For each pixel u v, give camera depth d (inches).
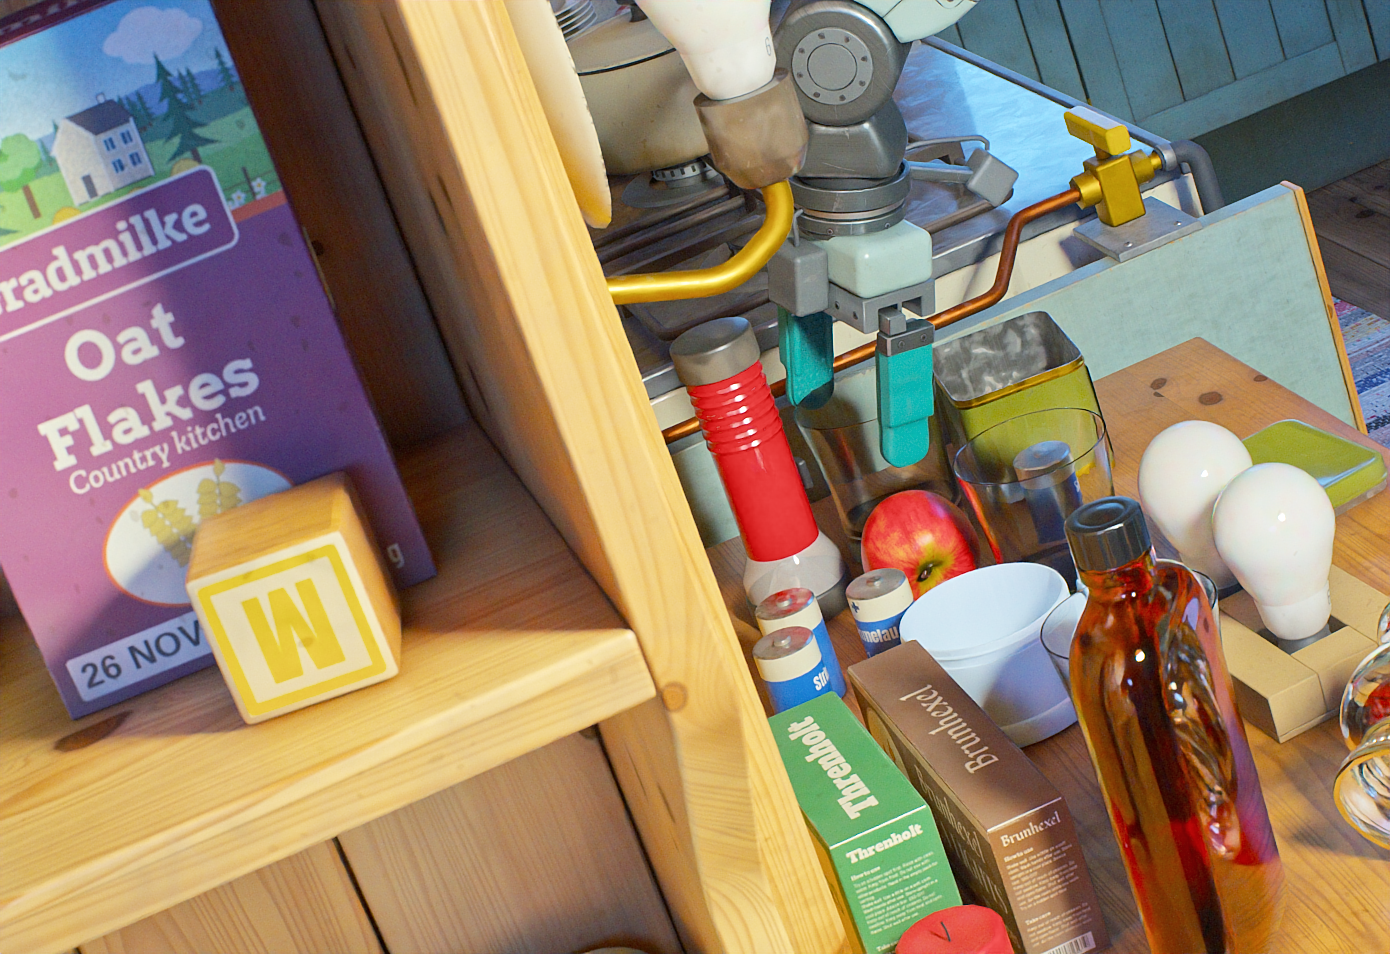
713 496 72.16
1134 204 74.78
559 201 37.04
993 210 79.43
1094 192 74.49
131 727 31.58
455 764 29.50
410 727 29.29
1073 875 49.52
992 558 65.55
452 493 34.72
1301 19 163.75
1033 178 80.75
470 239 29.16
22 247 30.38
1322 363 75.59
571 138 43.55
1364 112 168.99
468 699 29.41
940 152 82.27
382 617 30.29
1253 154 167.88
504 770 38.48
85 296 30.69
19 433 31.05
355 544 30.17
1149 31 161.52
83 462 31.28
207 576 29.79
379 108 32.54
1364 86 168.49
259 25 34.73
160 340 31.01
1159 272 73.56
